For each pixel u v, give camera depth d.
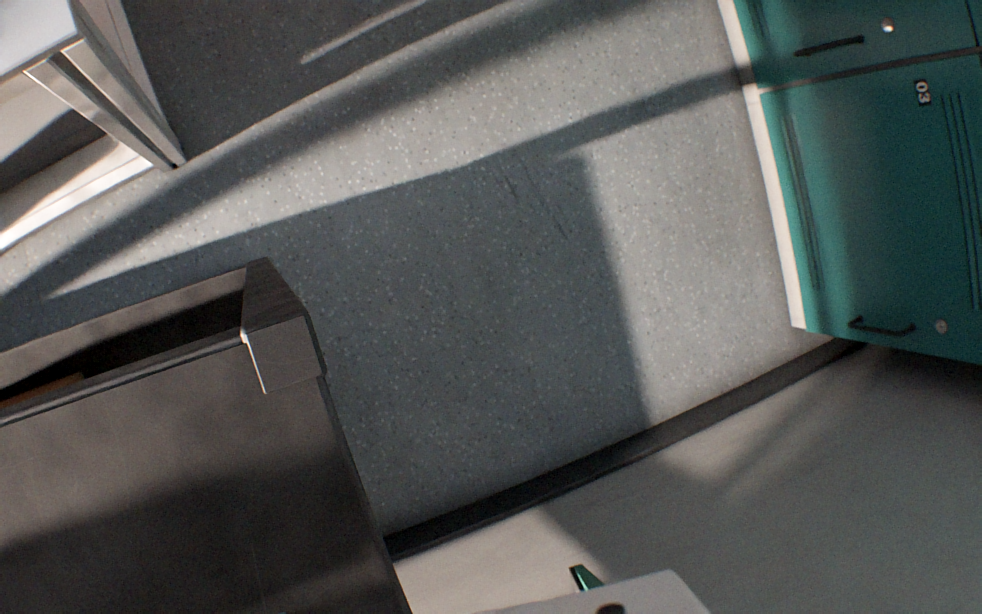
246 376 0.280
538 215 1.195
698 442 1.209
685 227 1.292
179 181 1.003
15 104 0.697
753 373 1.378
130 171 0.855
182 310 0.821
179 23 0.975
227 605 0.284
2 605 0.248
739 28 1.250
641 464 1.195
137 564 0.269
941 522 0.745
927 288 1.003
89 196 0.839
